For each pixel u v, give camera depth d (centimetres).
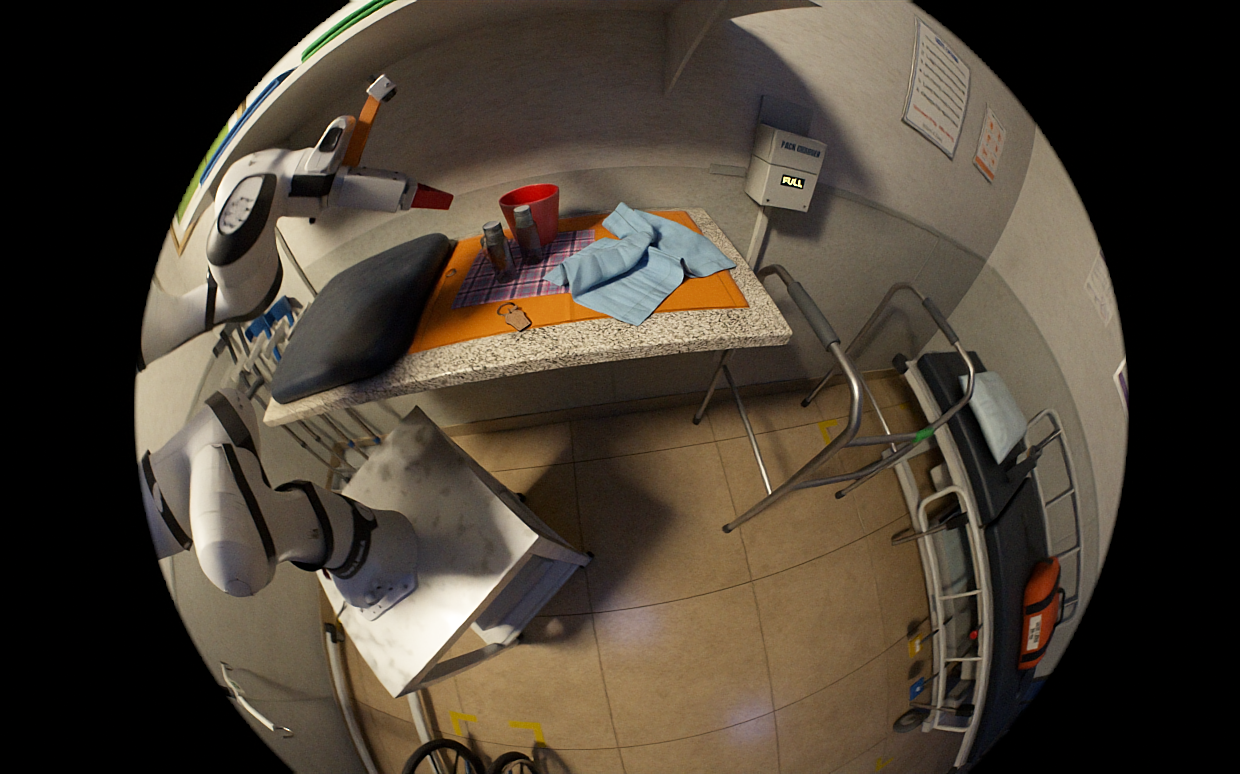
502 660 81.7
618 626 91.5
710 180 53.5
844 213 59.5
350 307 36.8
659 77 32.5
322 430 102.8
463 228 53.7
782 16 15.3
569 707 73.5
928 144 31.8
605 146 44.9
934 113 21.1
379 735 45.1
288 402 32.7
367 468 46.2
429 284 42.9
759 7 10.7
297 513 18.0
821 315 47.3
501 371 36.5
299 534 17.6
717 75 31.6
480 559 39.8
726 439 129.2
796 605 92.2
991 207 38.5
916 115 25.2
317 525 21.1
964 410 62.0
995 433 49.2
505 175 46.1
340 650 66.9
